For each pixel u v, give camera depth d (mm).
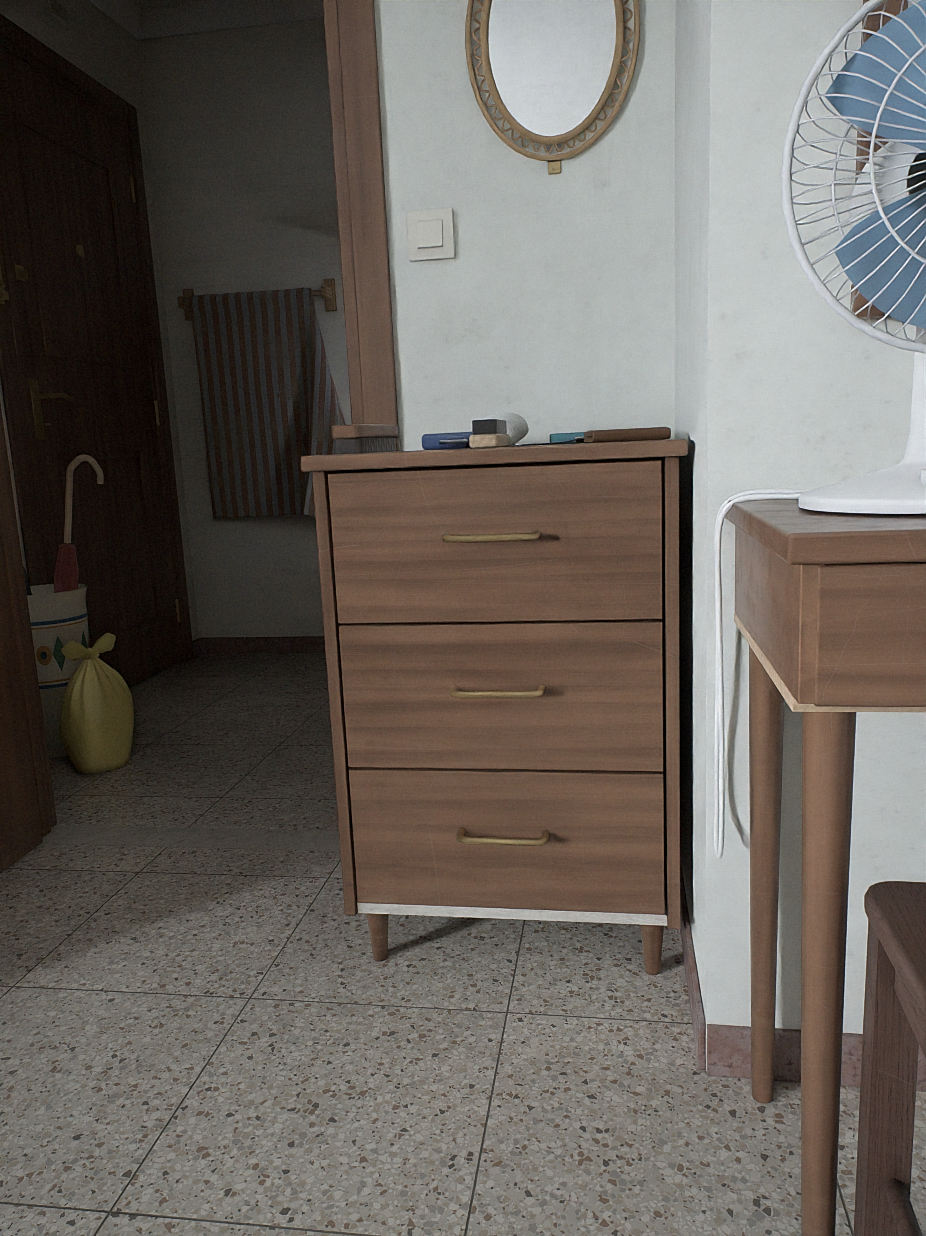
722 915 1177
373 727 1396
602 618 1309
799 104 749
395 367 1727
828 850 759
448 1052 1280
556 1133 1123
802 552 682
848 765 747
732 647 1111
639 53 1564
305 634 3860
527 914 1424
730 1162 1069
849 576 692
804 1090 816
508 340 1685
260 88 3478
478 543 1317
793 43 983
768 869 1097
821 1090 803
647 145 1588
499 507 1302
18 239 2792
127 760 2552
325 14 1628
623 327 1650
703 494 1123
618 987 1413
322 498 1341
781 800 1137
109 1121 1181
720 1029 1196
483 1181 1056
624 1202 1020
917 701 701
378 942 1503
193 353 3710
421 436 1744
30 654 2062
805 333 1033
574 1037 1300
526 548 1307
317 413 3509
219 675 3539
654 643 1304
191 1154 1118
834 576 694
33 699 2052
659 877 1368
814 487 1062
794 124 751
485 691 1321
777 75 990
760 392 1052
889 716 1097
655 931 1420
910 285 743
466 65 1611
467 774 1386
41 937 1644
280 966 1512
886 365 1026
